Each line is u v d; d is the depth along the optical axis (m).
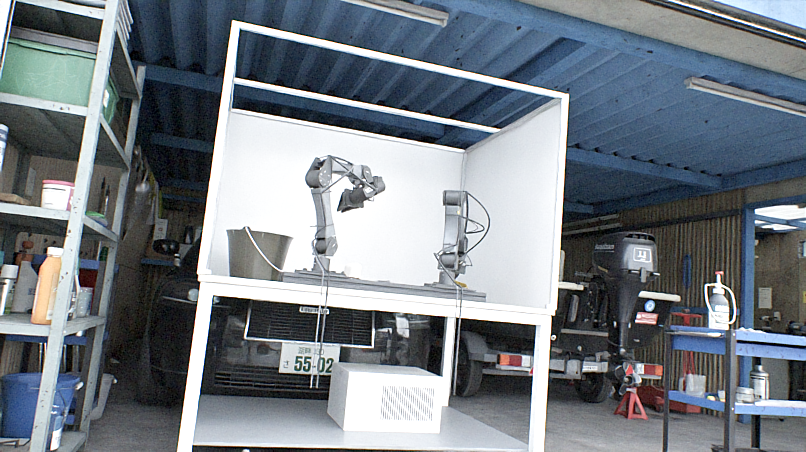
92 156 1.980
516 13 2.873
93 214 2.310
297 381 3.402
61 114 2.102
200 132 6.542
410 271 3.523
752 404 2.756
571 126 5.034
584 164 5.640
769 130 4.678
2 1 1.823
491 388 6.539
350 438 2.371
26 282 2.467
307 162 3.404
